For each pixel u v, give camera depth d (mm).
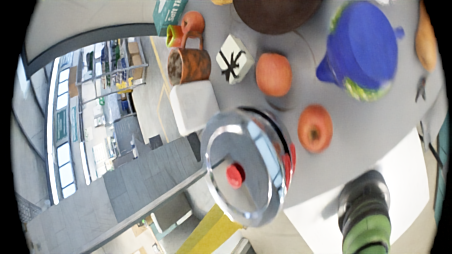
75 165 2293
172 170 1375
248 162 223
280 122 253
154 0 440
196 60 307
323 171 228
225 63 275
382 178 183
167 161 1375
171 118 2122
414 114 69
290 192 287
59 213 402
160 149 1370
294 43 211
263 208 222
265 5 219
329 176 220
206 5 310
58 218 374
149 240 3165
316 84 205
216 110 359
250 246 1571
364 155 165
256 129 193
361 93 95
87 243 546
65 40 186
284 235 1206
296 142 255
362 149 167
